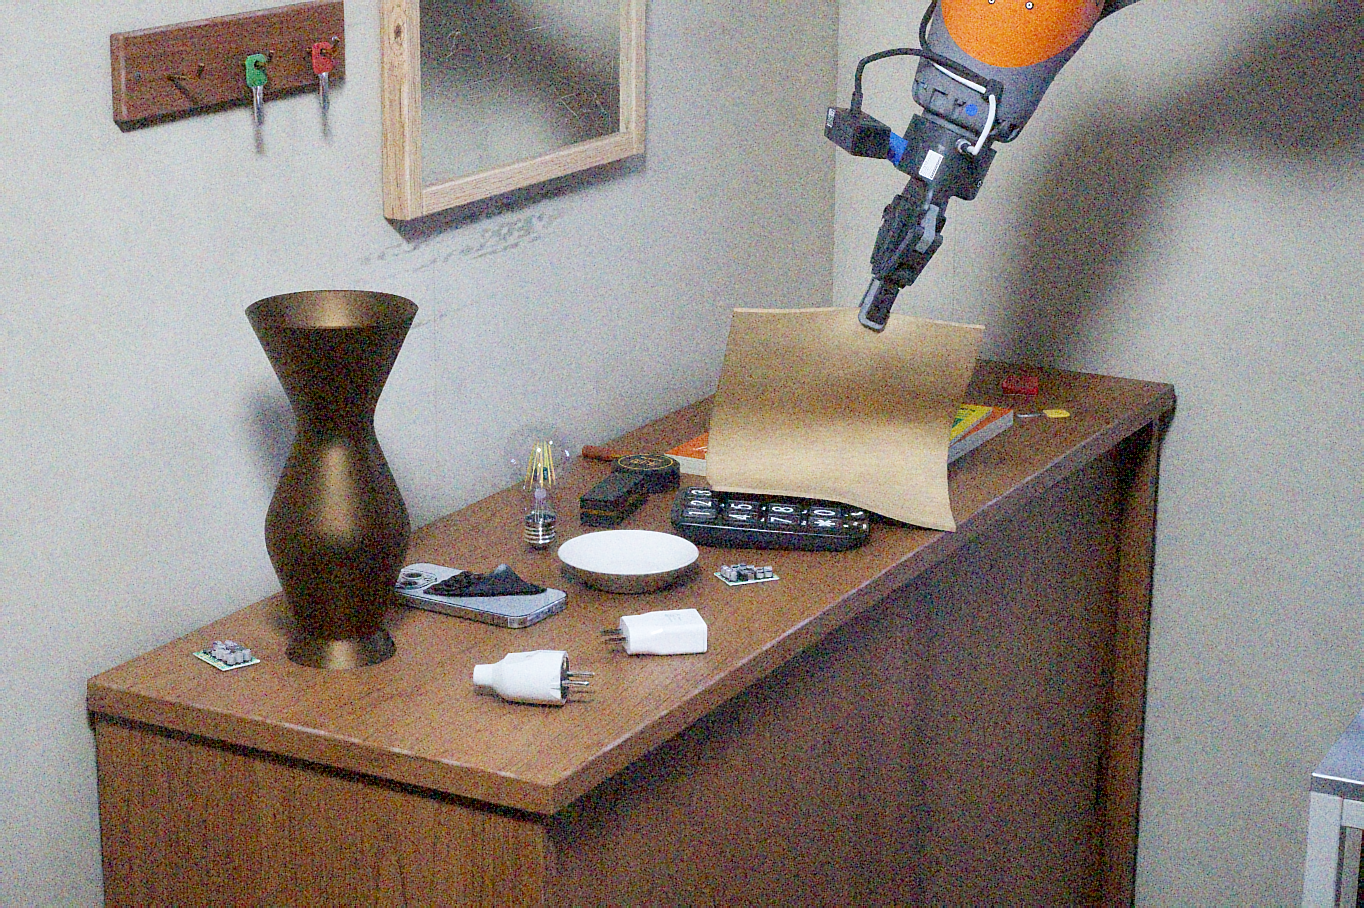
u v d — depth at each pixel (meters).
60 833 1.998
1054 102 2.856
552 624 2.105
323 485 1.971
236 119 2.066
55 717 1.976
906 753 2.381
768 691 2.118
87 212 1.932
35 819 1.971
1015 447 2.599
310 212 2.164
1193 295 2.832
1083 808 2.892
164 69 1.965
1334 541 2.820
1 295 1.866
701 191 2.731
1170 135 2.804
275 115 2.107
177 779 1.973
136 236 1.983
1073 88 2.842
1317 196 2.745
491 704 1.940
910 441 2.428
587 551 2.227
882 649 2.303
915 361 2.326
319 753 1.892
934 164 2.245
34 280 1.893
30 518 1.923
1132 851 2.972
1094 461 2.772
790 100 2.876
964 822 2.589
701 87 2.701
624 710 1.931
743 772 2.099
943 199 2.250
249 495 2.145
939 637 2.470
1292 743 2.894
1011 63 2.213
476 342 2.404
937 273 2.966
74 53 1.897
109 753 2.000
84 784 2.015
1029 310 2.924
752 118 2.806
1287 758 2.900
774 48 2.828
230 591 2.140
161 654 2.033
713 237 2.767
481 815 1.847
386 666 2.013
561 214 2.501
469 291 2.383
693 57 2.679
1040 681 2.720
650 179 2.637
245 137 2.078
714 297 2.786
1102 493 2.807
